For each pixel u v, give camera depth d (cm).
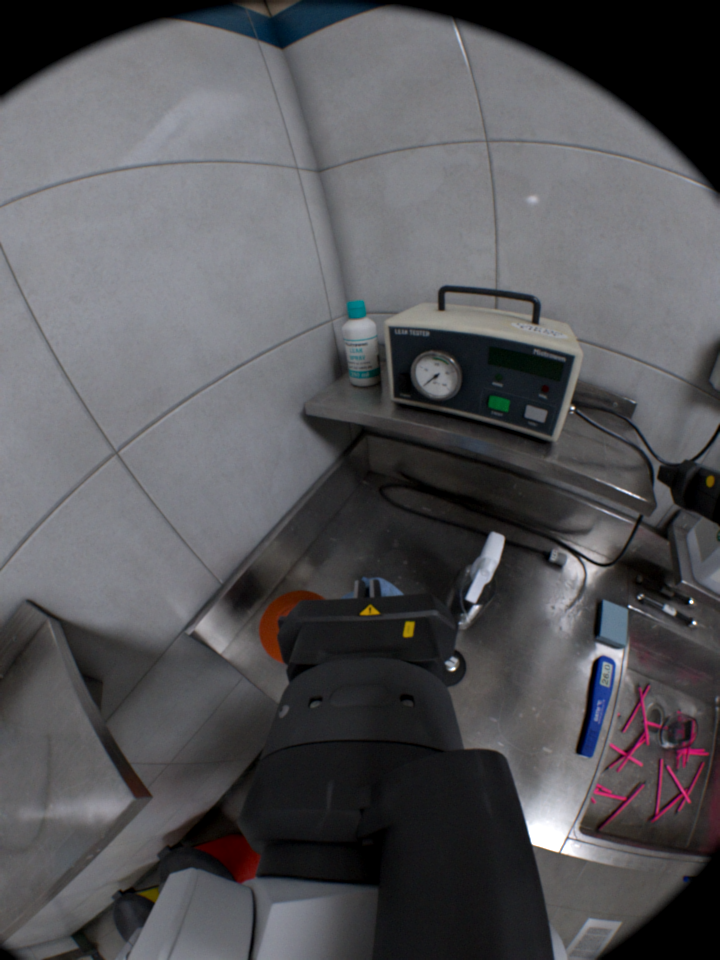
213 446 38.6
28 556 22.3
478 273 30.5
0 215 6.9
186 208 19.8
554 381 22.2
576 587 43.8
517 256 24.7
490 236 24.8
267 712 87.6
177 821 64.9
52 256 13.3
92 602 30.3
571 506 45.6
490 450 31.2
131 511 31.8
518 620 44.1
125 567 33.3
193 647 48.6
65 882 6.6
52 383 19.4
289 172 24.9
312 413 46.3
